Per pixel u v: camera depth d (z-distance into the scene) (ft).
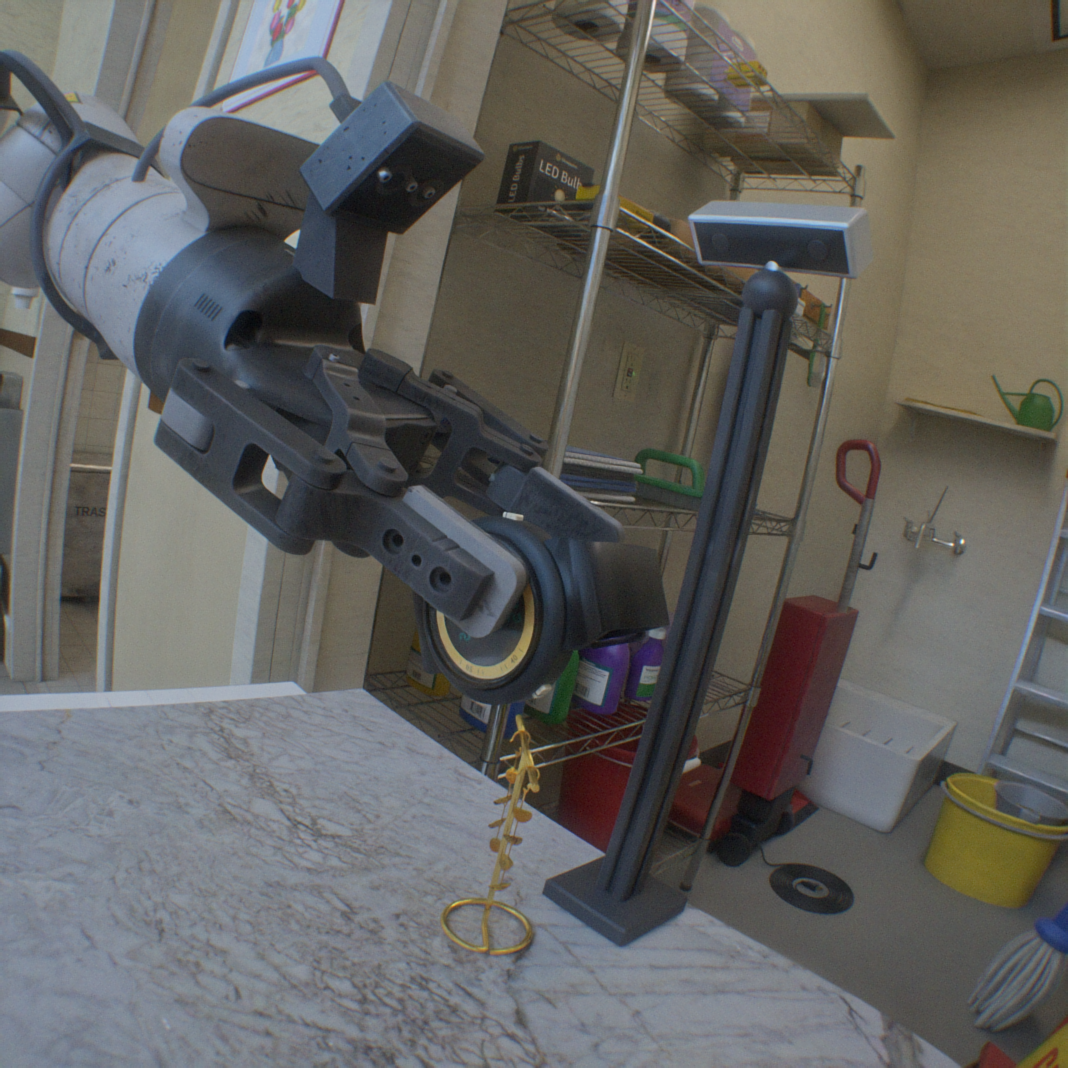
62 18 7.217
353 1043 0.848
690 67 3.667
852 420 8.180
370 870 1.277
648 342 5.215
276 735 1.710
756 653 7.729
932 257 8.365
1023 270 7.542
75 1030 0.755
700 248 1.226
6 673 6.091
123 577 3.524
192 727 1.629
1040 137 7.342
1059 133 7.207
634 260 3.966
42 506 5.920
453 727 4.782
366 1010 0.917
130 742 1.475
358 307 0.890
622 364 5.048
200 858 1.168
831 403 7.645
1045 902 5.590
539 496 0.845
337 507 0.613
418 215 0.817
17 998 0.776
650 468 5.573
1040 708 7.276
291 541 0.609
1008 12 6.877
